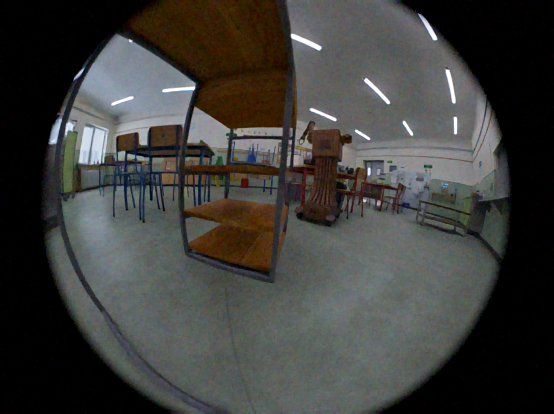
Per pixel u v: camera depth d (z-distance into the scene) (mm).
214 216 543
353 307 352
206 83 442
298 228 1216
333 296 427
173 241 686
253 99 483
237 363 155
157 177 3359
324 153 1367
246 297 413
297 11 498
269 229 499
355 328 256
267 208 794
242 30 176
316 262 686
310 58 1618
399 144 4048
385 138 4523
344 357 160
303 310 368
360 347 177
